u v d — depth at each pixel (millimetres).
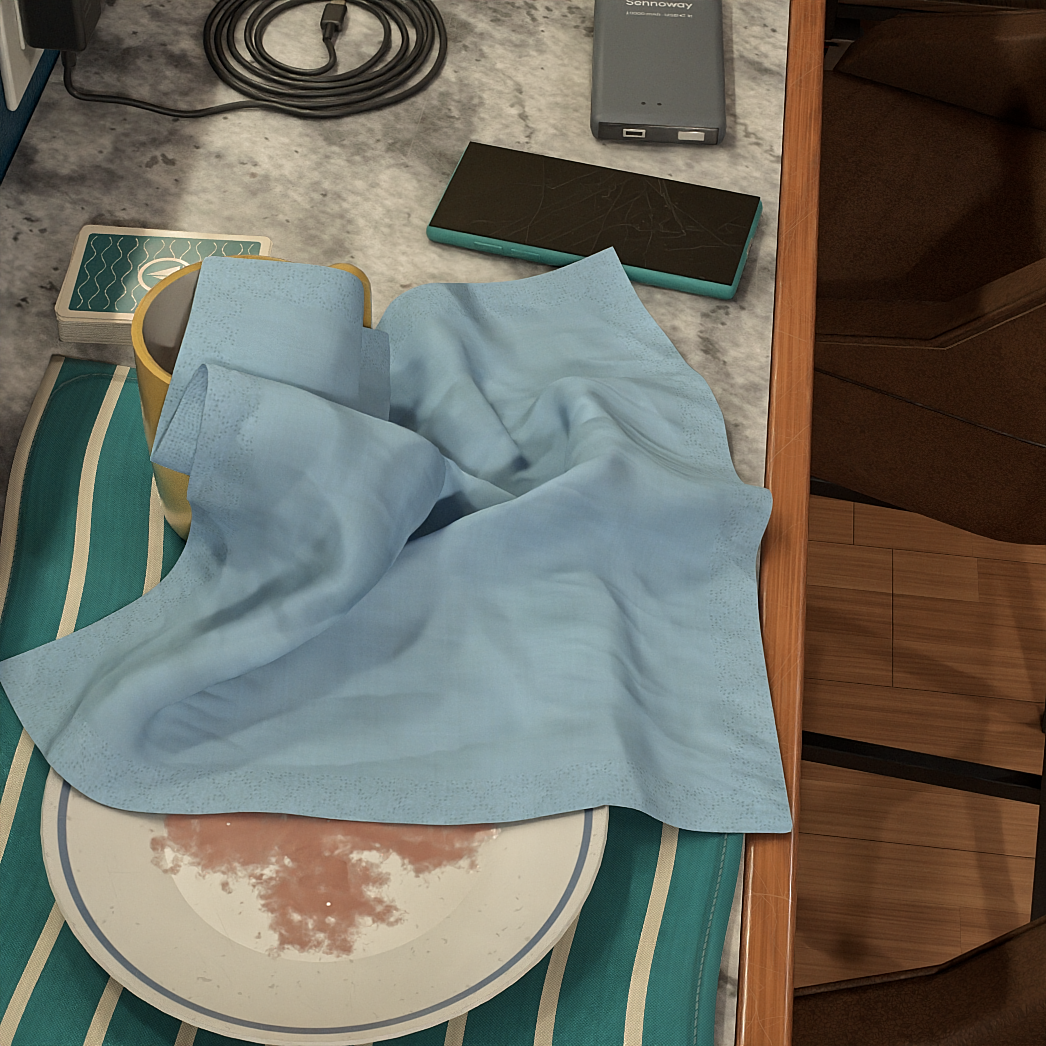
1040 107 1667
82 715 810
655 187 1074
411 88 1136
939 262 1551
